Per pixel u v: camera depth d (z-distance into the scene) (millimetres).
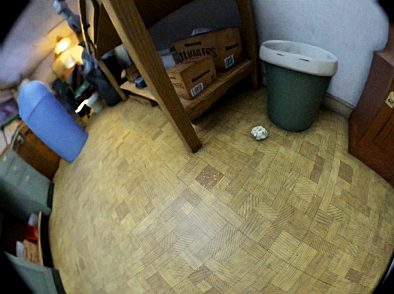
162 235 353
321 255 167
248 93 680
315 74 216
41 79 1147
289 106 365
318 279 118
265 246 258
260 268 220
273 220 297
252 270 223
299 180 336
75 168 816
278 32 382
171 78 396
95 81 1023
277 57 265
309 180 322
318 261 159
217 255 279
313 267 155
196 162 498
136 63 247
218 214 358
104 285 210
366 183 197
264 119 531
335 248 154
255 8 342
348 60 213
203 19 562
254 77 631
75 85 1317
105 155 736
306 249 203
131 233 374
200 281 234
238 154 467
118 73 1161
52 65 1204
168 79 302
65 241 362
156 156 580
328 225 212
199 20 582
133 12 145
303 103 321
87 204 517
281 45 350
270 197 341
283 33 369
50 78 1306
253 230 299
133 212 430
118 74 1168
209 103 473
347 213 195
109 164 661
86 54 801
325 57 244
